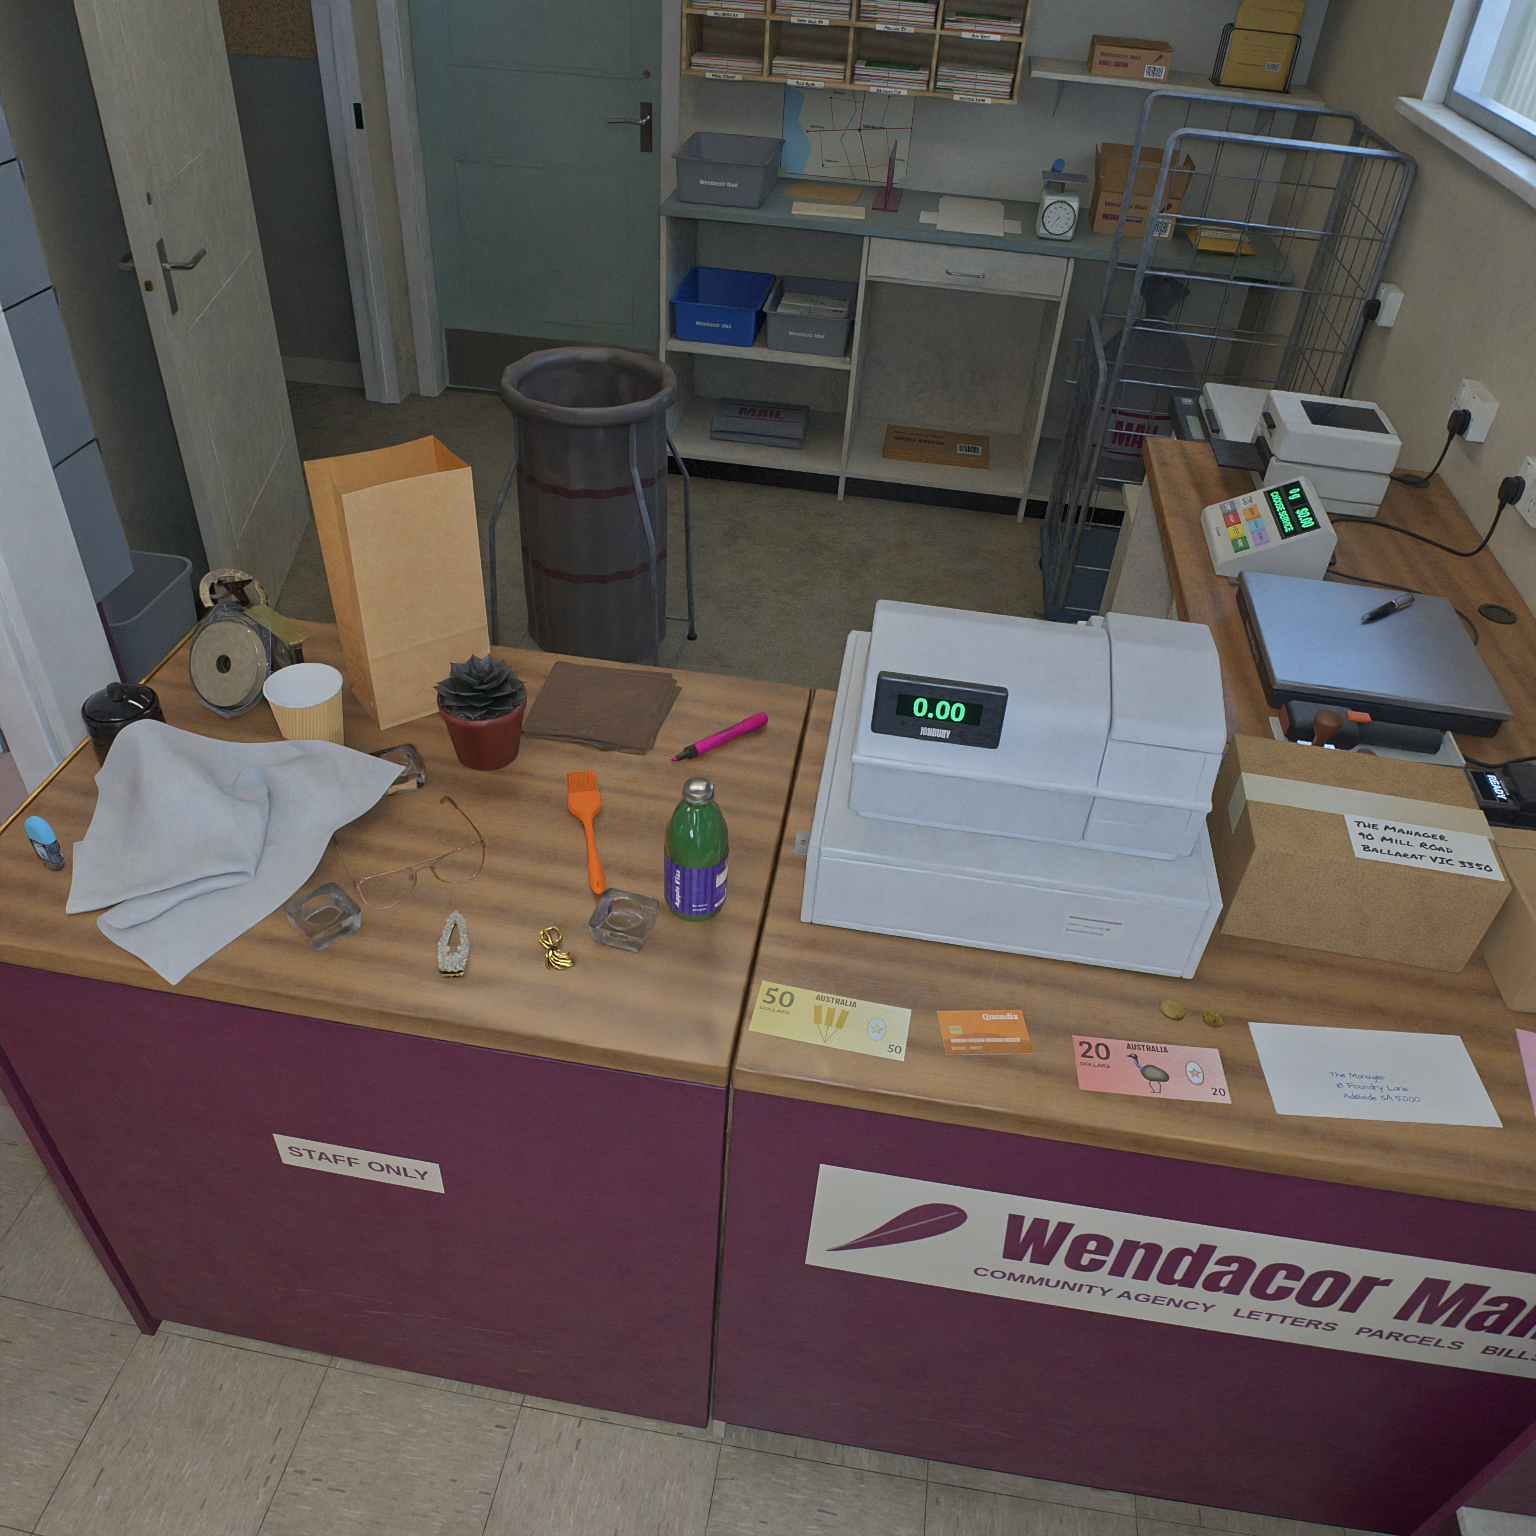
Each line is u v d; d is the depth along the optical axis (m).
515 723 1.423
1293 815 1.262
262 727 1.493
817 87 3.784
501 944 1.236
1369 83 2.998
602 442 2.666
